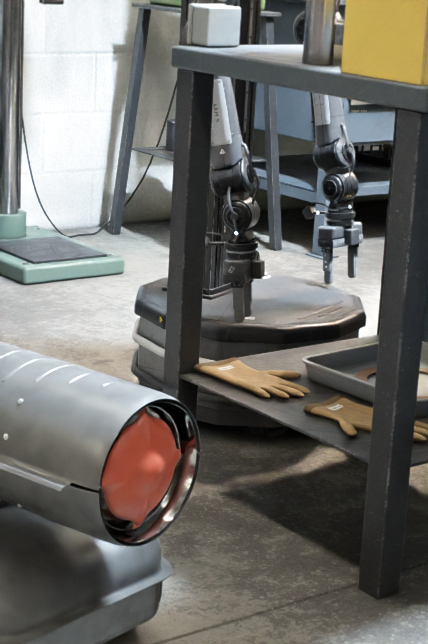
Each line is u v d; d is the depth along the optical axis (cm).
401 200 226.9
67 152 510.9
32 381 190.5
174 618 231.9
